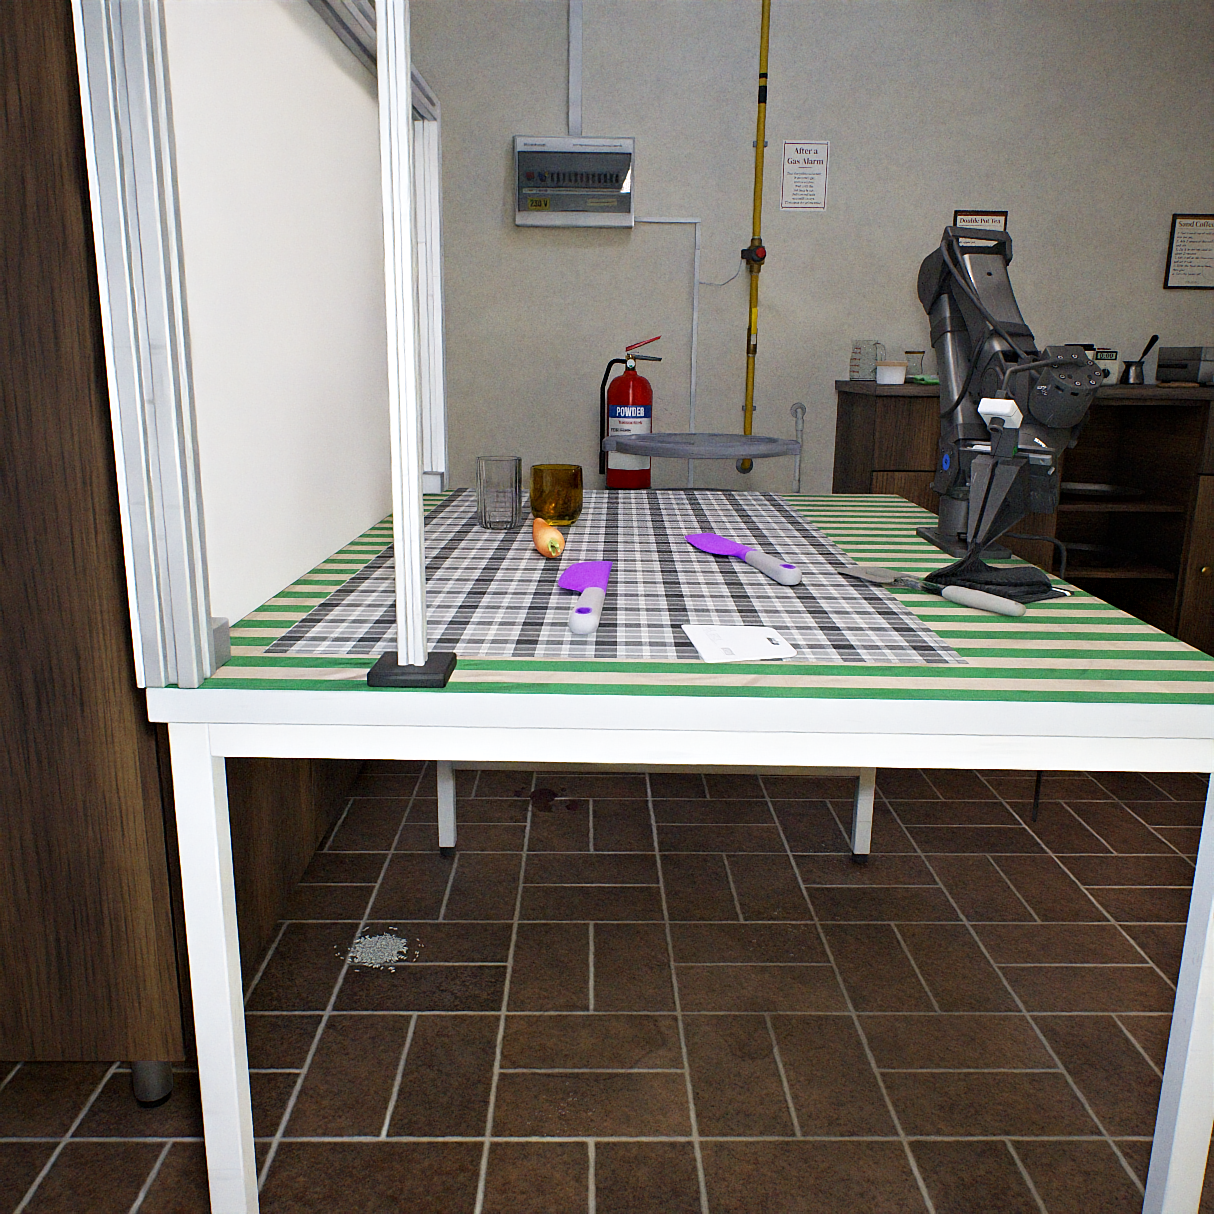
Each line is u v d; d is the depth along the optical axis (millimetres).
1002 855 2151
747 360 3419
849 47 3253
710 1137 1367
